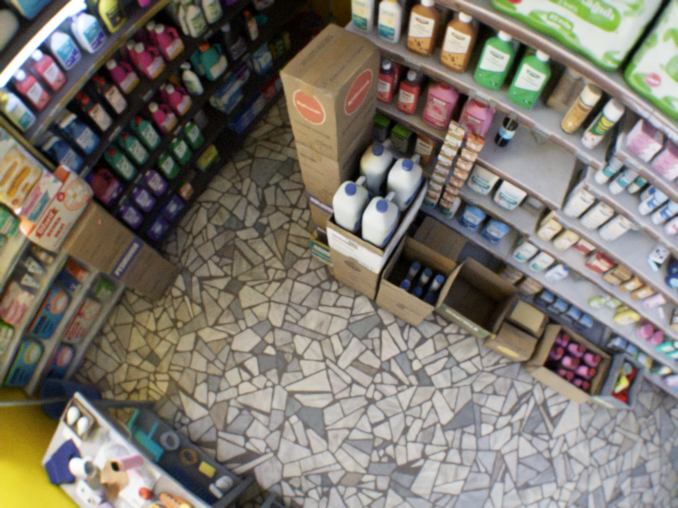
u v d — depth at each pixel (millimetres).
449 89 1421
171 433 2102
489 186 1782
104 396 2355
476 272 2393
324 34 1261
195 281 2630
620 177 1224
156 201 2407
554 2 834
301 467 2249
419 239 2153
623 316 1970
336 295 2602
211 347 2489
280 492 2191
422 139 1775
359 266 2038
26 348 1831
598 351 2191
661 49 726
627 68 884
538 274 2173
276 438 2308
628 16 720
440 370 2444
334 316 2560
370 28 1339
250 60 2609
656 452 2165
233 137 2864
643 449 2185
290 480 2219
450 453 2269
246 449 2281
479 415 2344
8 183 1131
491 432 2305
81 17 1232
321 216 2203
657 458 2147
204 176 2773
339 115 1293
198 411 2352
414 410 2365
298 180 2865
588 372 2146
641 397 2319
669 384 2213
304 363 2463
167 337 2505
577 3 795
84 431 1478
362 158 1637
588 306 2107
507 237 2235
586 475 2162
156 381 2407
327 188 1818
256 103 2839
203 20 1881
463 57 1223
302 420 2348
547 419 2315
